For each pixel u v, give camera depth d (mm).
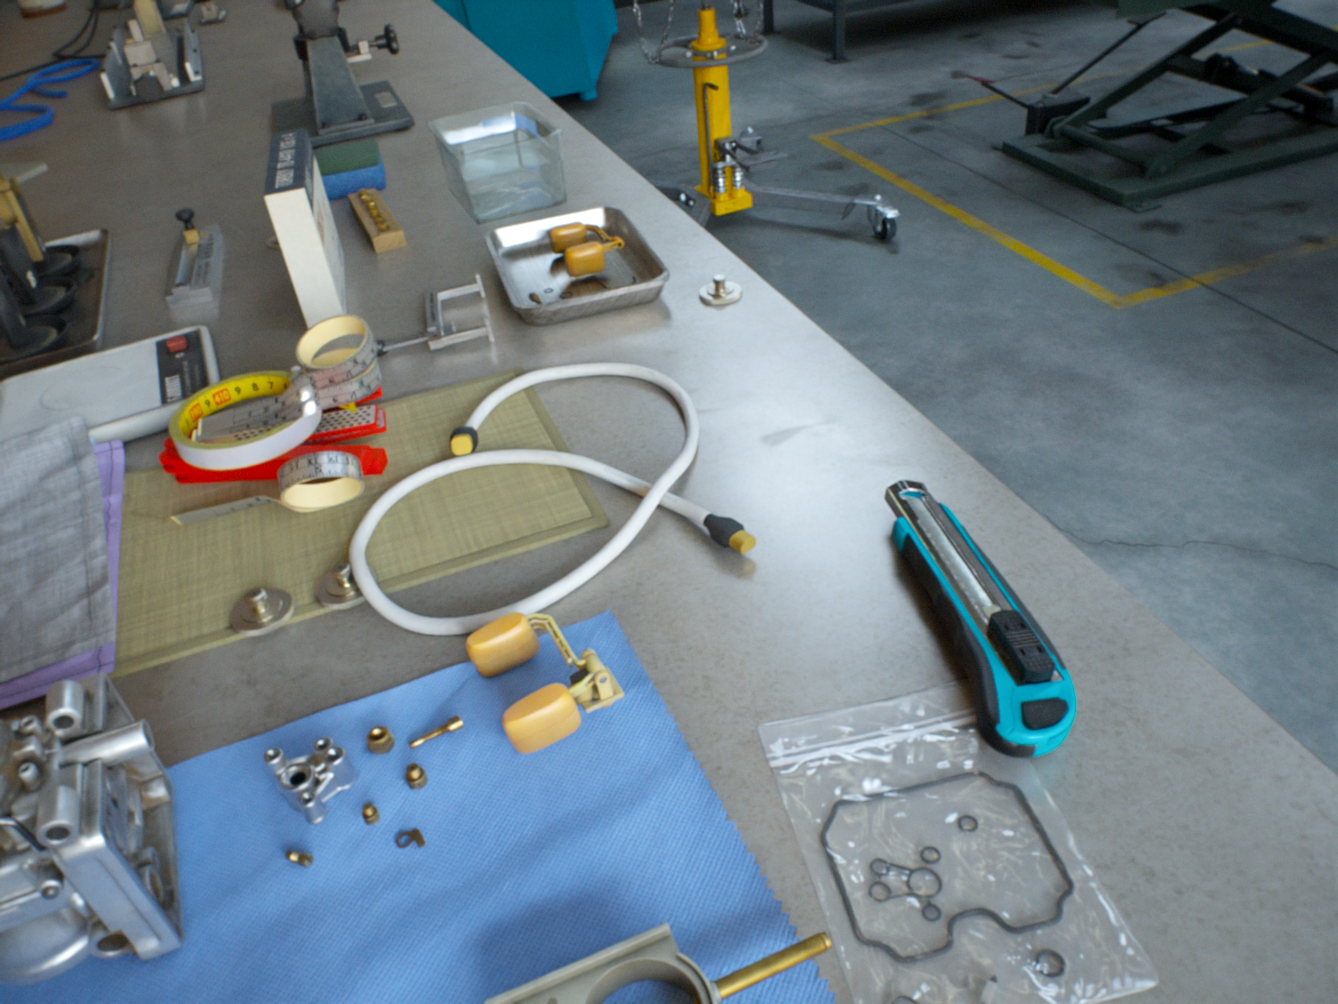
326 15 993
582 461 534
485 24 4069
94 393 641
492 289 742
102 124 1279
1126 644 408
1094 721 379
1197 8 3301
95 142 1209
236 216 932
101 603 484
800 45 4811
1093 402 2150
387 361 668
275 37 1618
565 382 622
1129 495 1891
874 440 540
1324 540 1740
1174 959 304
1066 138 3347
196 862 367
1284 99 3540
